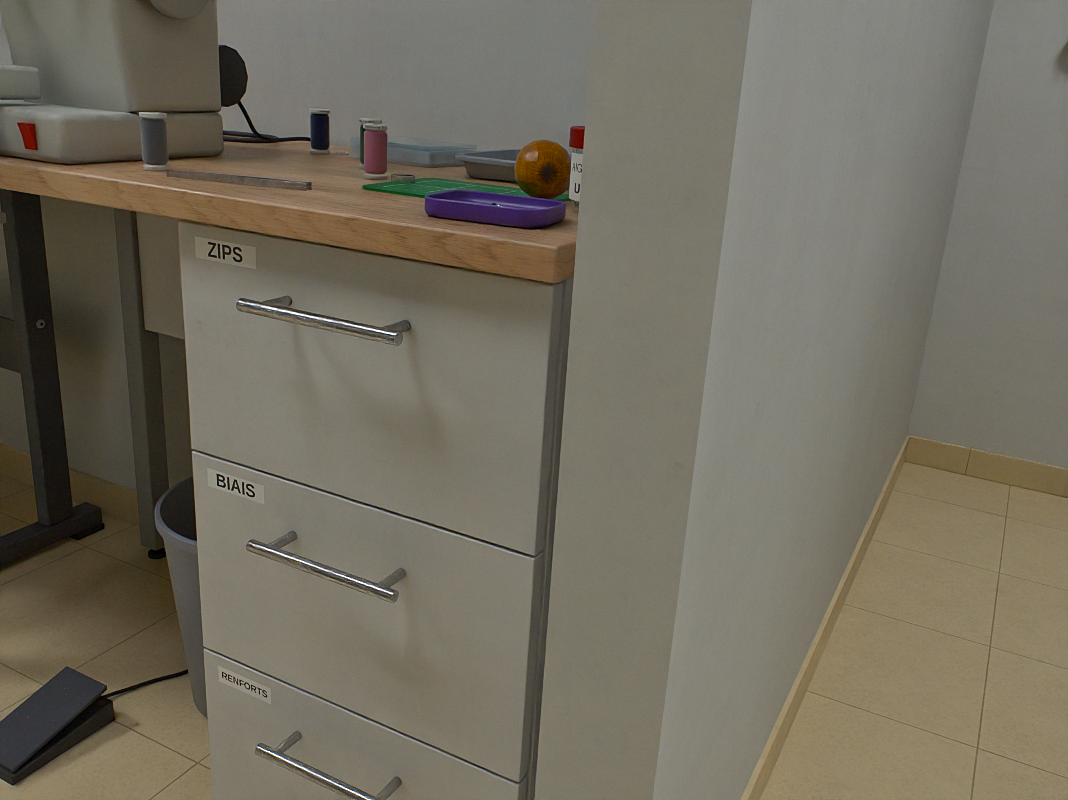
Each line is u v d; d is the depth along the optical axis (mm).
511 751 857
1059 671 1549
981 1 1795
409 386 804
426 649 874
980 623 1677
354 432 847
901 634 1626
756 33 563
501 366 755
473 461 792
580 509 689
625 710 716
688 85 573
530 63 1207
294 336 851
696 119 576
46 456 1673
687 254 601
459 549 824
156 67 1019
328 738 972
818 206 828
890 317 1510
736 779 1071
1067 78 2031
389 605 882
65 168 928
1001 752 1347
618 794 741
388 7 1283
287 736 1002
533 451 761
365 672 920
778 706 1263
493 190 950
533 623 815
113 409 1782
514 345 744
